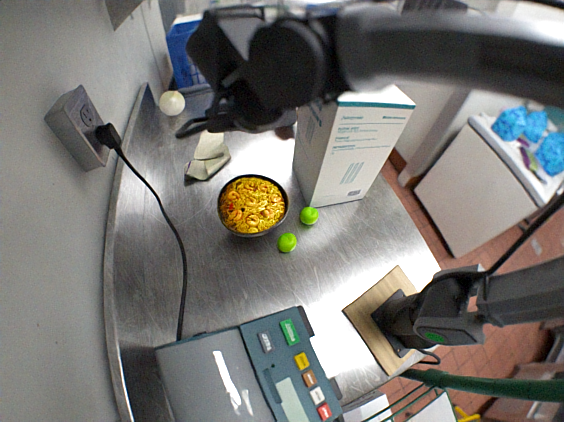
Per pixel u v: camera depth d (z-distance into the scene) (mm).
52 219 168
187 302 321
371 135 282
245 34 131
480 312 145
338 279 358
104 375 166
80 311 175
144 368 222
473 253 1361
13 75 98
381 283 347
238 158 498
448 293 197
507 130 750
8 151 107
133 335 233
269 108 140
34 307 112
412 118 1432
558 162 632
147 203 418
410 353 279
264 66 115
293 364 214
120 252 275
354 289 349
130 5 295
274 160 499
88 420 107
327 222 418
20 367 71
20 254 113
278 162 497
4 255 94
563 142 597
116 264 254
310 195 399
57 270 159
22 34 93
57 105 170
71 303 165
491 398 742
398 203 454
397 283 347
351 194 419
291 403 181
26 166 133
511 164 744
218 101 163
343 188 391
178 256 362
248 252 376
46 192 163
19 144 121
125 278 268
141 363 221
